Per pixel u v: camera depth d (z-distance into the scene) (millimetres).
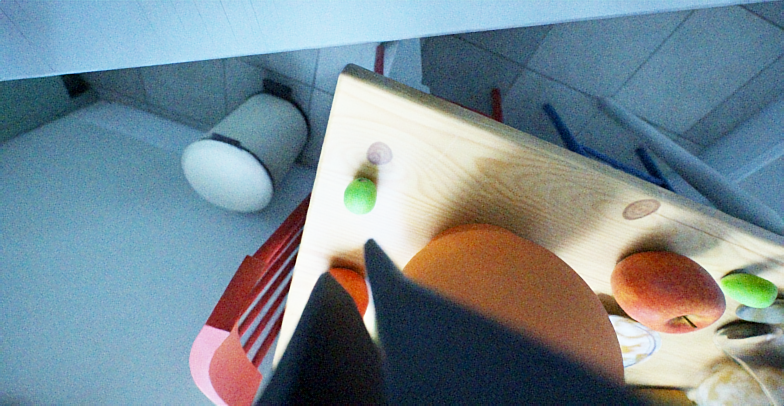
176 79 958
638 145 931
